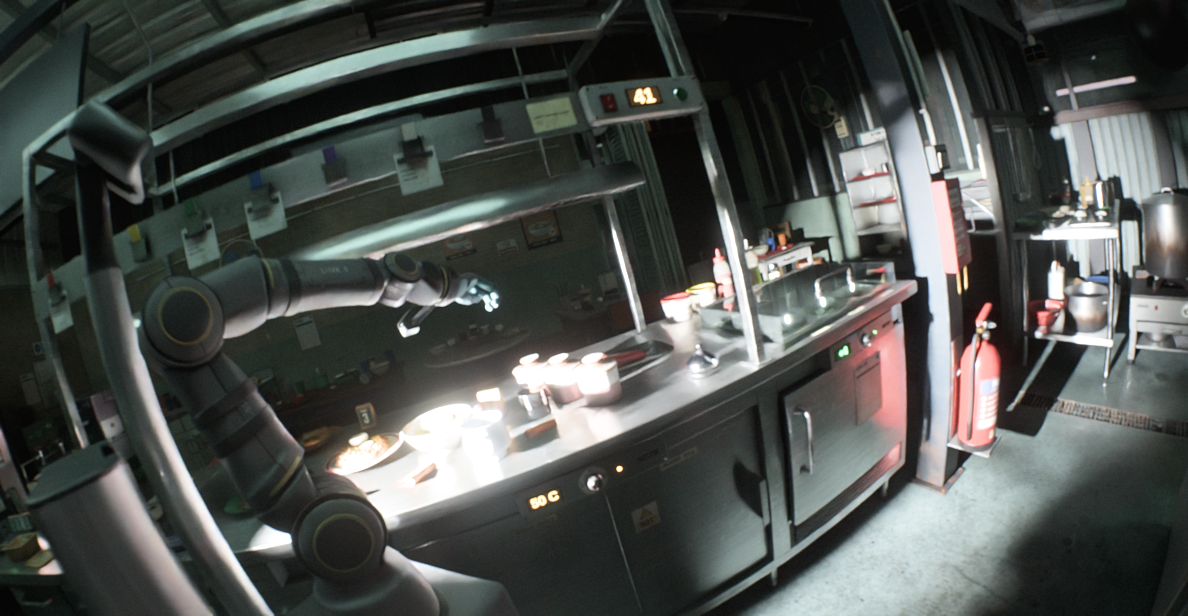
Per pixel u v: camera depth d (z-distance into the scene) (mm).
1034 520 784
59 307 479
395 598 357
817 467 1085
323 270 463
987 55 1572
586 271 4378
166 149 799
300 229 3535
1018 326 1681
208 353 307
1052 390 1265
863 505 1352
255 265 380
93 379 2774
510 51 4064
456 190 3959
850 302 1145
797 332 1070
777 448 1053
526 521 859
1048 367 1428
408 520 714
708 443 1006
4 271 1658
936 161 1014
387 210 3777
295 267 433
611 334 4491
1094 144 1328
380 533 374
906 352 2402
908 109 1035
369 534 361
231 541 647
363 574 354
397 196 3797
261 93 844
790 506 1087
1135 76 1242
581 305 3648
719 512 1034
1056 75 2273
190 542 318
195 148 3151
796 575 1173
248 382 341
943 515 1082
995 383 984
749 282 937
